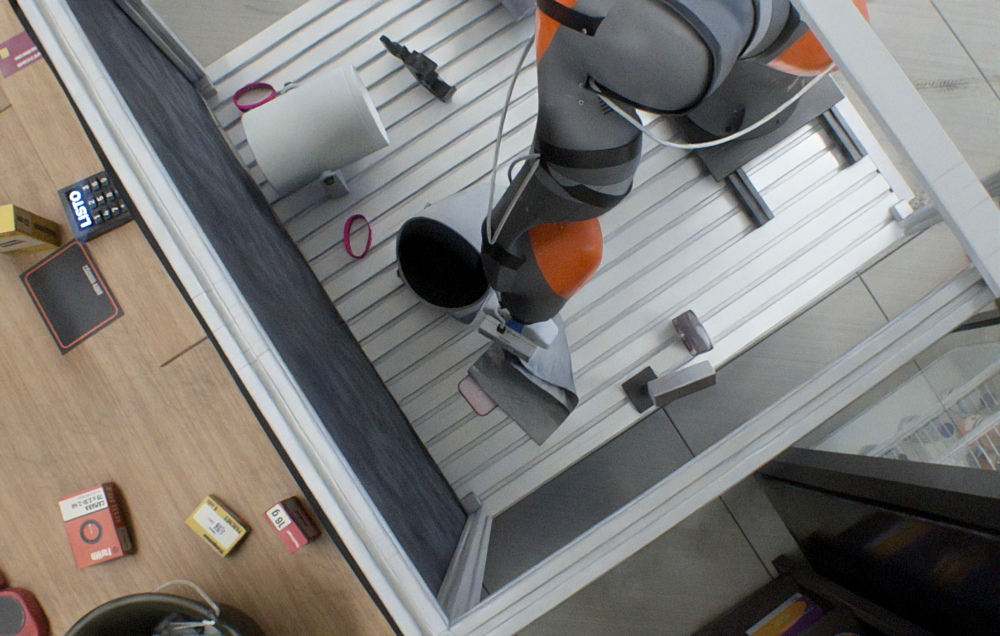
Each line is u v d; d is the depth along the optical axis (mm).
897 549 1570
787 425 732
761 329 1722
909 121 732
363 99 1534
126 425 1489
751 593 2363
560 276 1339
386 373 1715
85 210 1339
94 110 750
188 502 1478
